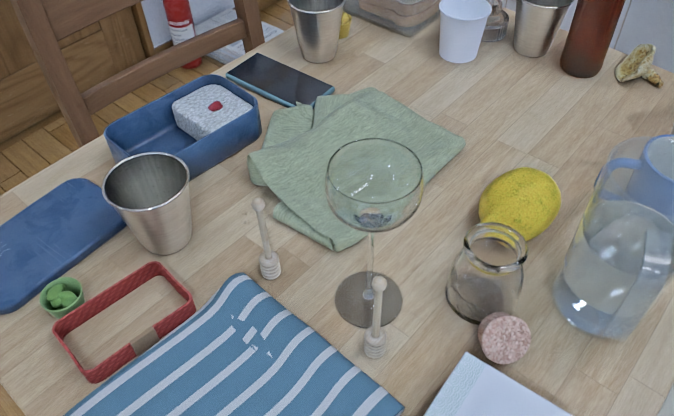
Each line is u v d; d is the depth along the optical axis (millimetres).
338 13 791
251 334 534
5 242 604
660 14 1651
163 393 500
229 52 2023
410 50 871
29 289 564
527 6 792
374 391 493
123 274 592
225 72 834
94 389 508
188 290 578
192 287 580
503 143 726
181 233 589
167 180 601
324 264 599
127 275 591
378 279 449
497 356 507
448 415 437
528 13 798
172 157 579
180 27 1942
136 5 1898
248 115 693
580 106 776
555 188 589
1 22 1608
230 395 499
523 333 506
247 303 545
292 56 861
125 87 989
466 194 666
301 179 662
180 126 735
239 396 498
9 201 662
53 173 693
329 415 481
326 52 832
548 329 546
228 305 552
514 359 510
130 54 2005
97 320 555
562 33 901
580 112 767
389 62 850
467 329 546
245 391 501
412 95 795
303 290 577
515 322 503
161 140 728
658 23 1671
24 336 543
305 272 592
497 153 714
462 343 536
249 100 722
